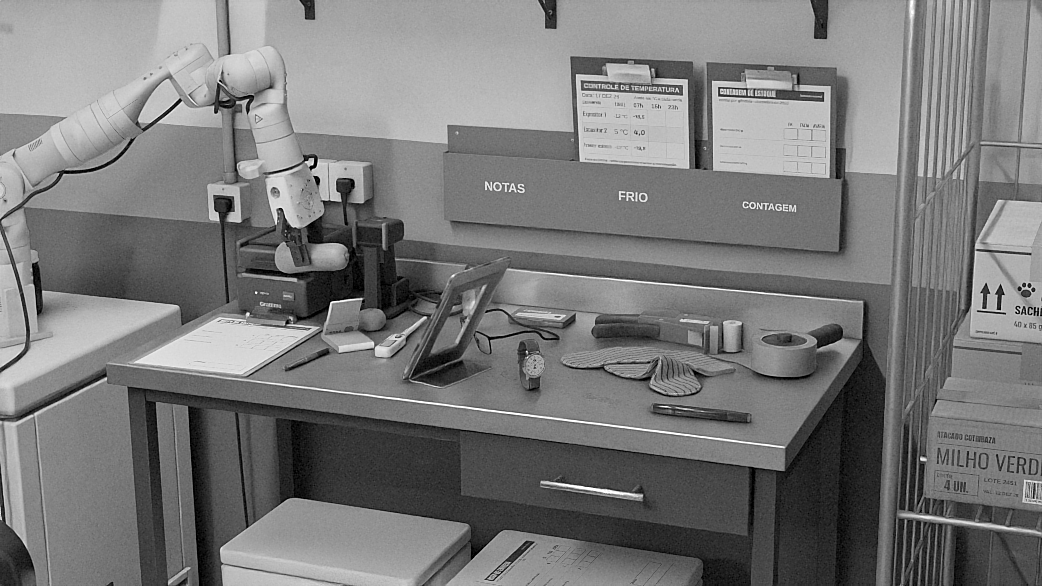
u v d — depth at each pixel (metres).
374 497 3.582
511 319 3.147
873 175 3.024
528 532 3.466
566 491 2.734
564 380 2.876
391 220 3.239
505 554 3.171
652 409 2.709
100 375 3.316
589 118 3.157
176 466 3.581
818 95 2.981
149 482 3.062
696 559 3.145
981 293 2.582
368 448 3.557
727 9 3.047
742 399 2.774
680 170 3.127
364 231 3.212
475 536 3.514
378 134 3.366
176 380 2.947
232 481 3.707
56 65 3.605
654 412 2.711
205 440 3.706
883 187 3.023
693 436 2.615
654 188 3.154
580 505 2.730
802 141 3.023
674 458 2.649
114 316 3.455
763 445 2.576
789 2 3.003
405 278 3.313
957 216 2.762
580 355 2.982
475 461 2.782
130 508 3.432
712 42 3.072
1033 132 2.905
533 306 3.316
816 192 3.043
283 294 3.234
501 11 3.206
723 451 2.603
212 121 3.499
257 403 2.938
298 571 3.151
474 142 3.291
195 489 3.749
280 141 2.983
